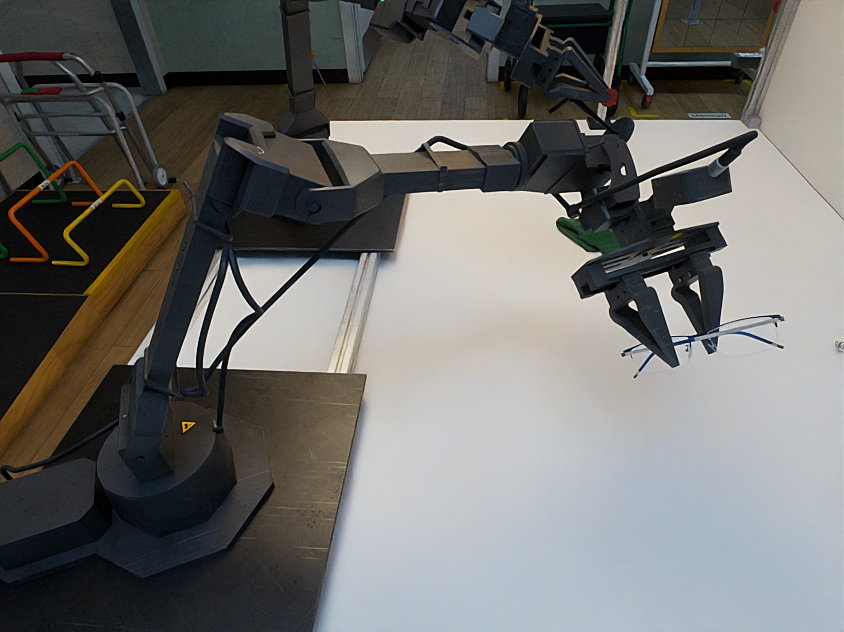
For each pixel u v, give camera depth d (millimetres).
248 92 3850
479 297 925
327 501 610
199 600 534
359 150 462
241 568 557
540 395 760
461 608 554
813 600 545
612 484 652
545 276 962
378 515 634
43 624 522
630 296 482
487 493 650
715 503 629
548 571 579
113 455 569
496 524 620
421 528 620
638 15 3479
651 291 475
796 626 528
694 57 3619
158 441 504
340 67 3849
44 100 2418
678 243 531
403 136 1436
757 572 568
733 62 1616
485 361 813
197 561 561
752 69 3430
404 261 1012
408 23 644
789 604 543
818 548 584
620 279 488
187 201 2689
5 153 2174
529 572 579
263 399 726
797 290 907
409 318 892
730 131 1386
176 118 3533
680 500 633
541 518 624
